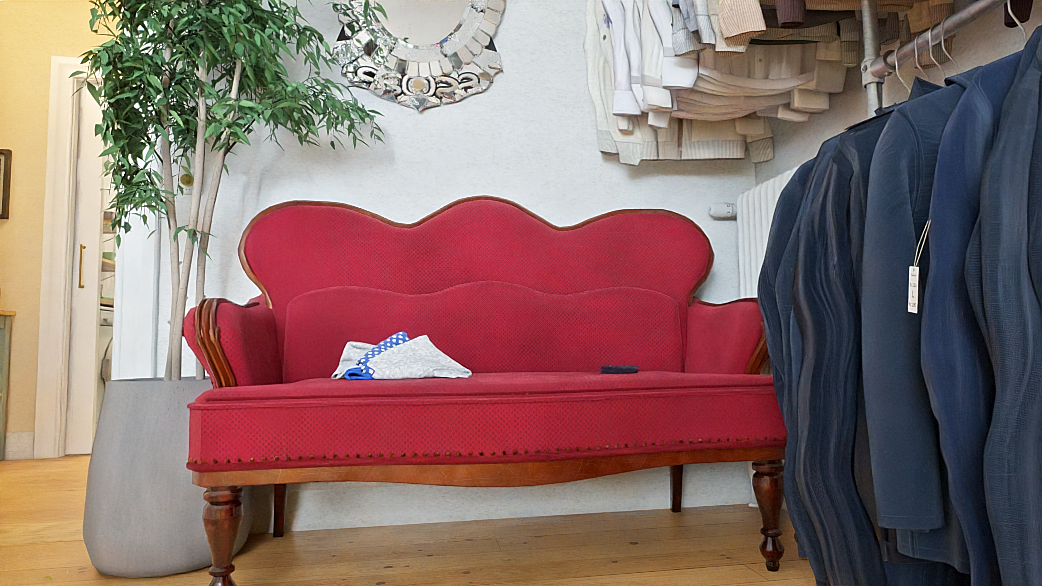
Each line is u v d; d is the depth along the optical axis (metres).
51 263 3.516
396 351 1.578
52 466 3.180
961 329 0.752
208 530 1.327
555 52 2.253
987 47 1.400
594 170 2.243
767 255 1.109
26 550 1.808
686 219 2.084
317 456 1.382
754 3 1.318
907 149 0.900
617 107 1.993
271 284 1.796
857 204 1.034
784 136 2.162
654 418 1.508
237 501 1.360
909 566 1.004
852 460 0.996
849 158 1.034
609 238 2.064
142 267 1.944
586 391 1.462
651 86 1.726
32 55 3.601
